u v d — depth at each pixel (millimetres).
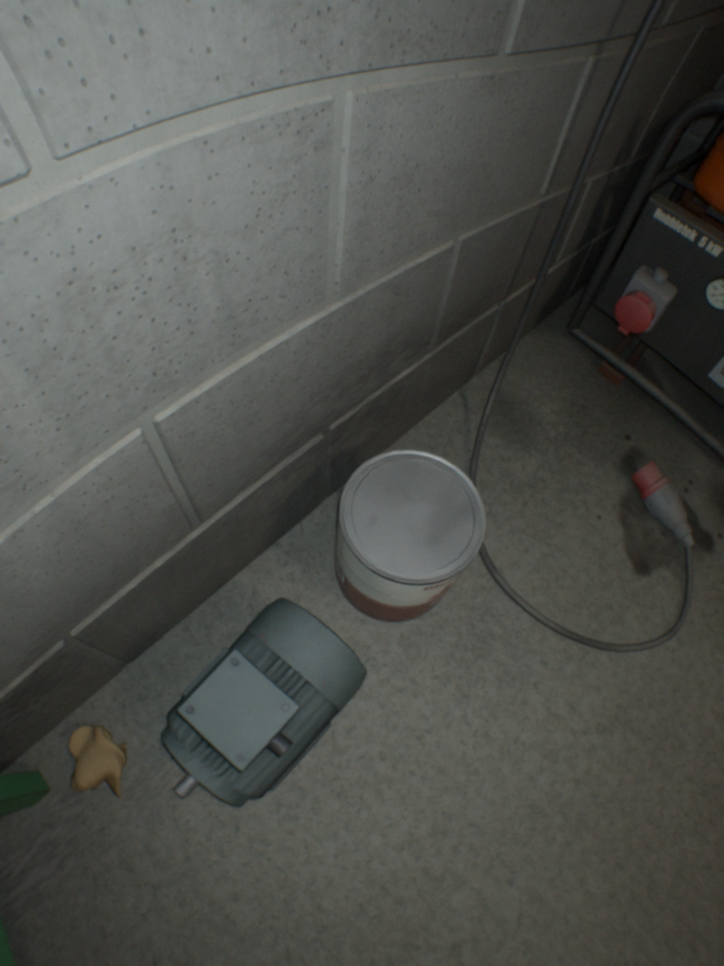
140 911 470
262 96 229
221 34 185
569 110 472
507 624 703
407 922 487
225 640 665
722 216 659
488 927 486
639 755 603
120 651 576
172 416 374
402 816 559
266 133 249
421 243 467
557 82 409
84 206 203
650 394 919
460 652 679
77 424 302
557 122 469
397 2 234
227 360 387
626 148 683
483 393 924
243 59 202
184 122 210
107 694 607
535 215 616
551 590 734
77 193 195
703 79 732
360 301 462
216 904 482
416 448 849
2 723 450
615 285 835
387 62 263
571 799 573
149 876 490
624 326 782
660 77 580
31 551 339
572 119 485
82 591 430
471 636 692
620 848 536
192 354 347
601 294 873
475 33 292
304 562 733
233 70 203
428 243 476
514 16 308
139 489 404
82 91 164
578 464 858
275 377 447
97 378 291
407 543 557
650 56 512
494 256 616
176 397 370
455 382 868
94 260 231
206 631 669
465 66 314
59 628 436
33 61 148
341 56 238
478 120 374
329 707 526
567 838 544
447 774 591
